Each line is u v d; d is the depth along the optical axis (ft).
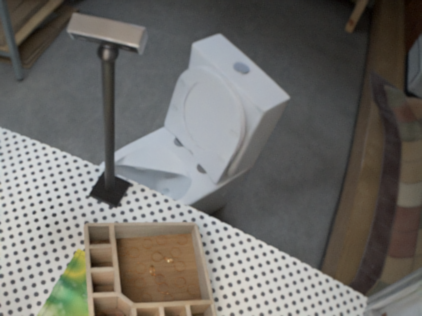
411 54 5.255
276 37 6.731
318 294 2.414
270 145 5.902
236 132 3.617
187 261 2.458
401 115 4.973
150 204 2.601
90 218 2.574
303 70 6.458
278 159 5.824
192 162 4.471
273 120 3.596
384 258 4.311
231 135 3.677
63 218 2.576
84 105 6.129
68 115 6.069
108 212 2.586
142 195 2.622
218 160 4.067
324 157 5.855
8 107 6.146
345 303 2.394
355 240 4.458
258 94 3.348
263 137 3.854
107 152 2.192
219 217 5.520
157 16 6.850
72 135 5.947
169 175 4.834
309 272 2.458
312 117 6.104
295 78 6.382
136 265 2.449
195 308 2.247
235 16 6.902
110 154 2.208
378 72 5.395
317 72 6.458
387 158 4.767
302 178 5.726
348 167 5.379
